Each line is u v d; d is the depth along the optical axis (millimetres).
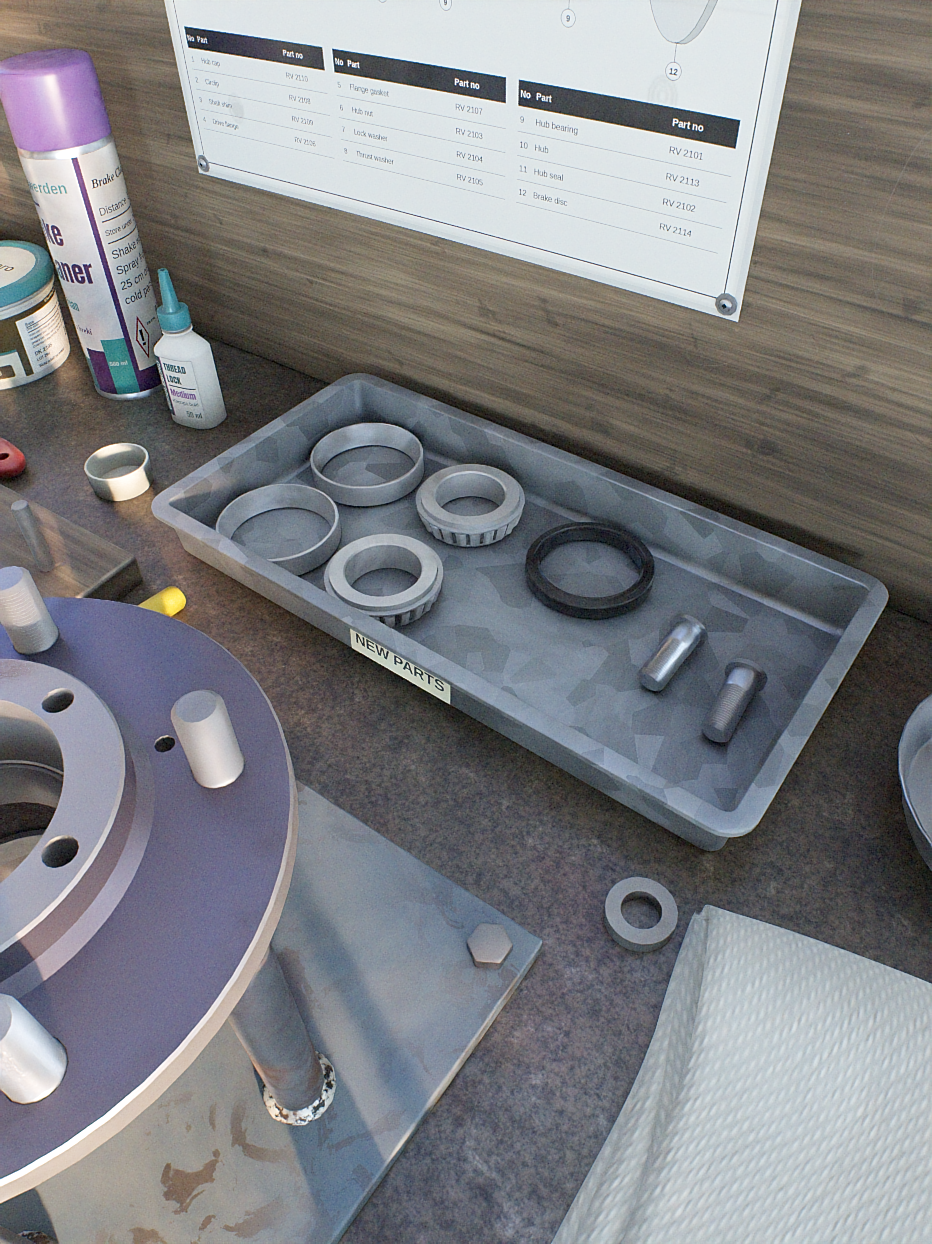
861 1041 335
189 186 676
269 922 249
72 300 657
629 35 421
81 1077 216
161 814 270
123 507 613
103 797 254
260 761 283
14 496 589
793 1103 331
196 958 238
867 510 500
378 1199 322
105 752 265
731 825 385
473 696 441
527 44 454
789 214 429
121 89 655
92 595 527
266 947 250
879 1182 311
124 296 657
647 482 584
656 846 423
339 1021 358
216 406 672
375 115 535
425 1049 350
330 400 636
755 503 543
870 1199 309
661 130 440
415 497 609
